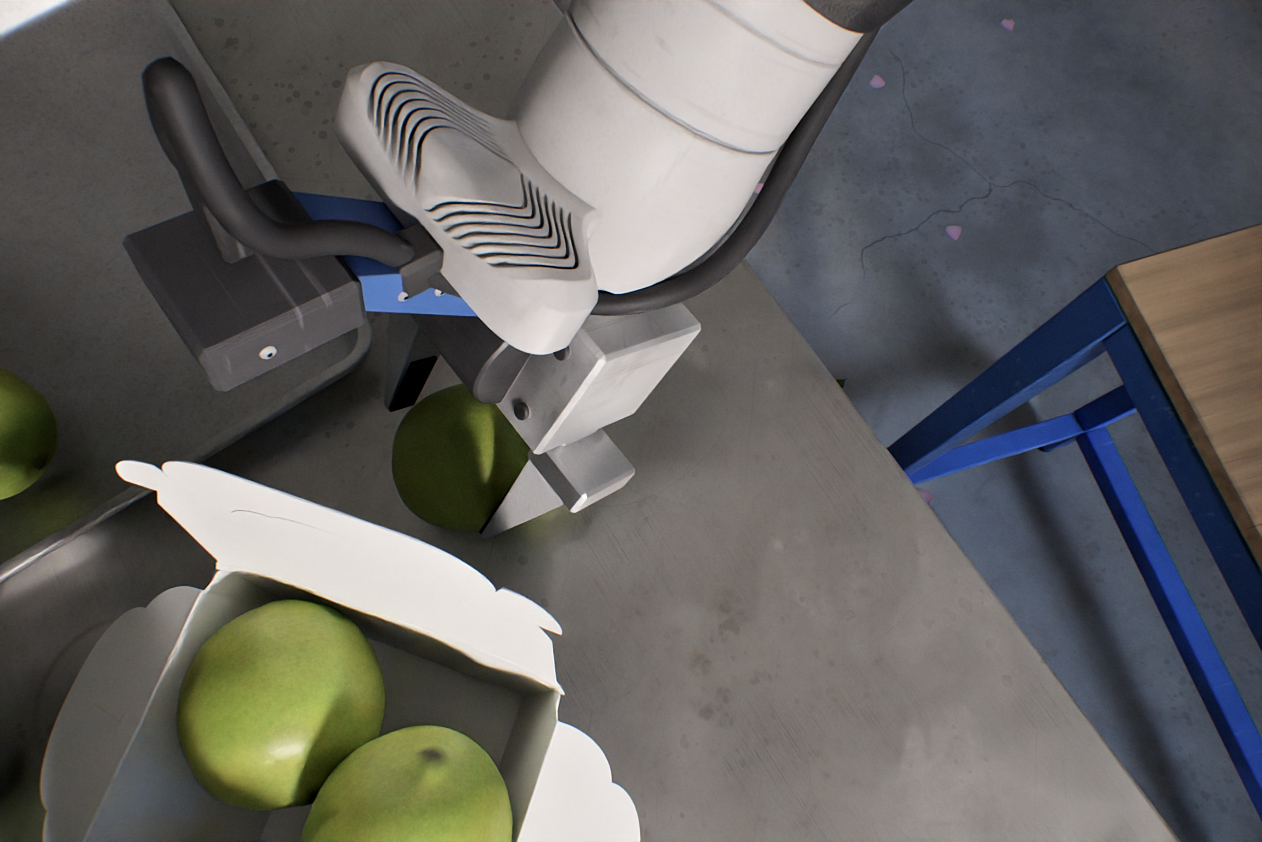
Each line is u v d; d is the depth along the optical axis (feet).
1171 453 1.718
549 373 0.795
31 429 1.159
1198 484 1.669
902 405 4.355
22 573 1.224
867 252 4.623
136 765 0.880
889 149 4.818
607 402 0.860
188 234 0.538
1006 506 4.186
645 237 0.696
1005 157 4.786
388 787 0.762
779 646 1.172
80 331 1.334
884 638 1.173
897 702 1.147
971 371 4.403
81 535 1.239
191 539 1.234
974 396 2.440
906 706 1.145
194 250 0.533
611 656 1.173
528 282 0.576
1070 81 4.931
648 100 0.626
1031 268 4.574
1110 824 1.097
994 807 1.106
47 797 0.894
